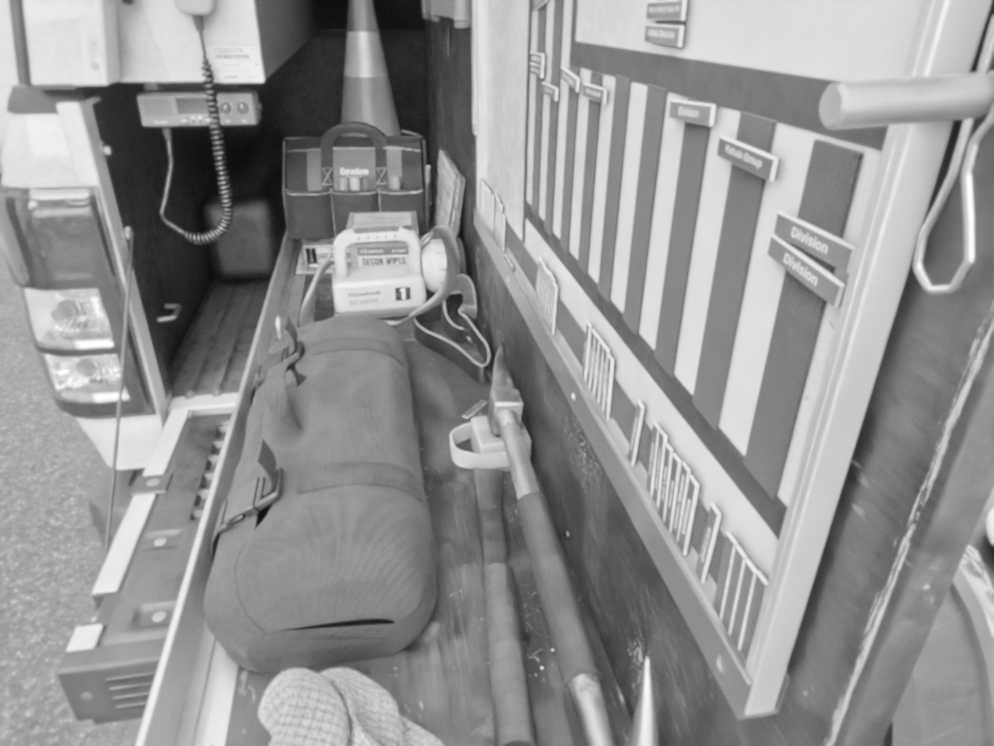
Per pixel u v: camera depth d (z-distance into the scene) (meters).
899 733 0.304
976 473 0.229
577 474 0.681
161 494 1.053
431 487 0.847
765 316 0.310
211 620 0.603
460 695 0.594
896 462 0.251
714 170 0.345
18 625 1.954
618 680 0.601
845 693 0.291
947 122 0.210
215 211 1.746
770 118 0.293
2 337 3.589
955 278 0.211
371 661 0.624
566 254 0.618
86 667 0.781
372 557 0.600
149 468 1.112
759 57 0.299
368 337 0.972
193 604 0.639
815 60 0.262
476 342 1.151
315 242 1.502
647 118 0.416
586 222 0.550
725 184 0.335
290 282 1.460
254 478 0.723
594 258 0.543
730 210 0.329
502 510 0.810
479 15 0.933
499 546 0.735
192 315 1.642
